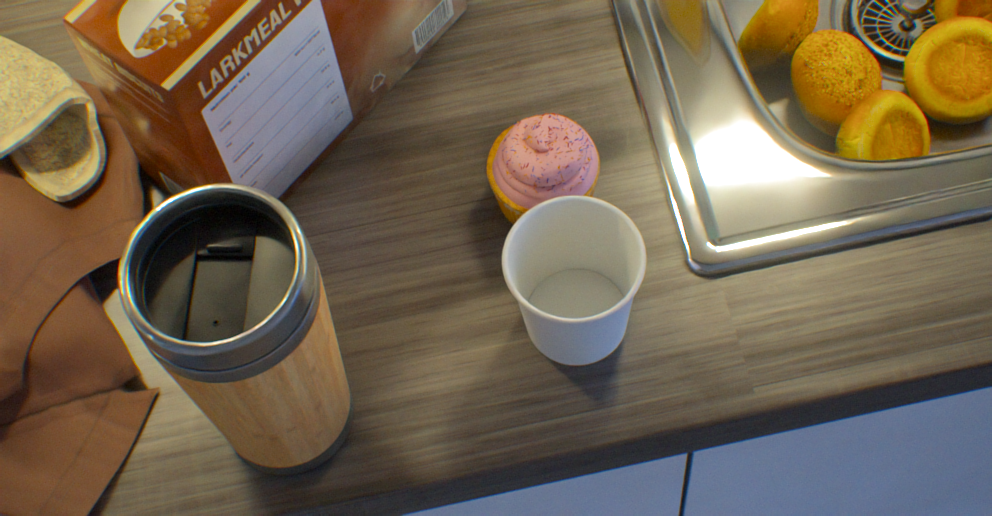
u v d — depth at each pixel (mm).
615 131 837
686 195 808
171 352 601
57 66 851
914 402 784
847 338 768
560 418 757
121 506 751
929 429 906
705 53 862
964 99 984
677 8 878
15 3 910
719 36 867
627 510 926
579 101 848
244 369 614
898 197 808
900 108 958
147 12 703
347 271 806
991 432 938
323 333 654
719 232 805
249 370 616
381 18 804
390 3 803
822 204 809
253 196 629
